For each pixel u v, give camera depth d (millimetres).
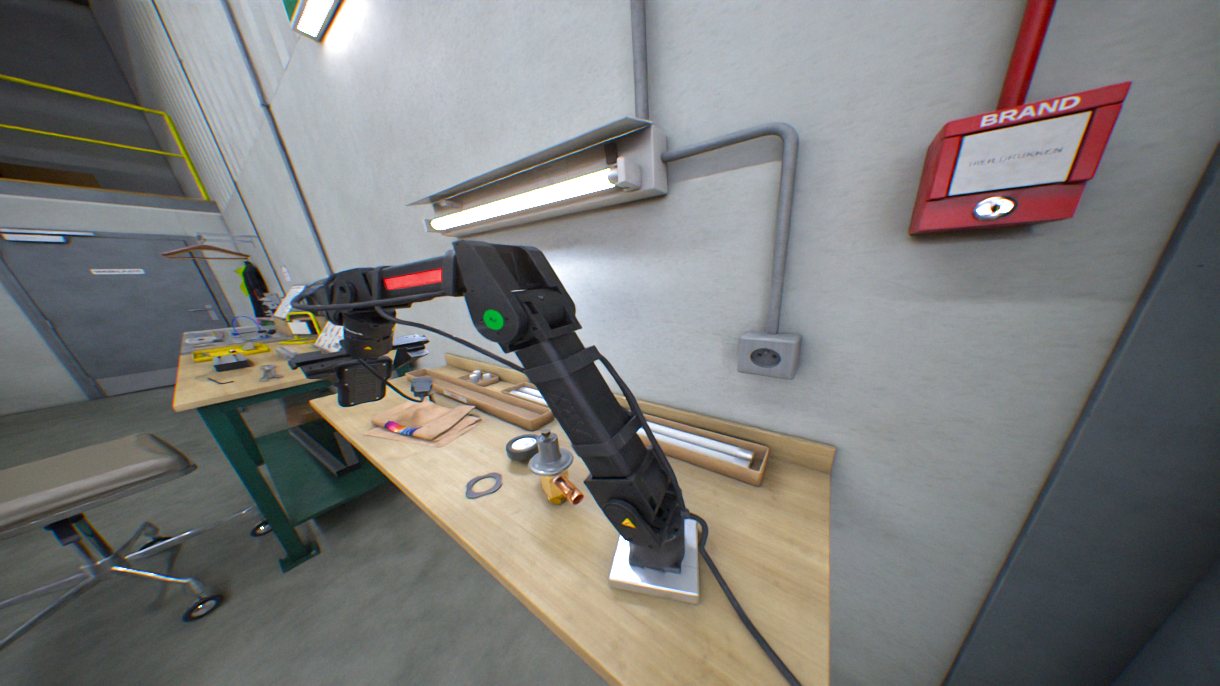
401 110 793
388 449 560
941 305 333
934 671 463
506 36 540
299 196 1465
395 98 791
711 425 537
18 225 2485
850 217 353
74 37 4170
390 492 1423
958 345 335
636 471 275
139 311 2967
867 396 399
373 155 954
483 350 322
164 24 1976
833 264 376
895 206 329
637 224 510
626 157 436
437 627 859
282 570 1046
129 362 2959
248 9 1150
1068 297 283
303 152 1296
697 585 282
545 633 834
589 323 648
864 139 326
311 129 1169
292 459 1464
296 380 1002
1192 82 221
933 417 367
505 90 579
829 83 328
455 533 368
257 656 807
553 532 363
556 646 804
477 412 702
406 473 487
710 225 444
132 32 2882
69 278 2673
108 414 2484
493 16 543
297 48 1020
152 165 4760
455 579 995
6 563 1121
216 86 1784
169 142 4018
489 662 776
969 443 356
